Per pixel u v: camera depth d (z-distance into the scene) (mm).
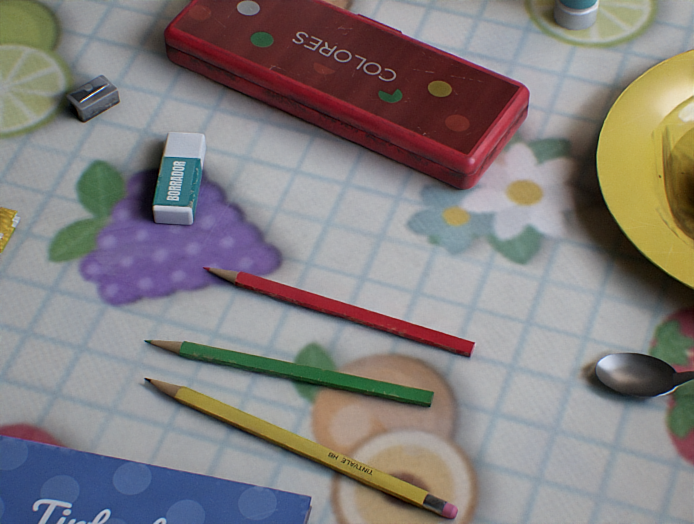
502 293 919
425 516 835
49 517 825
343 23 1013
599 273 927
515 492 843
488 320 908
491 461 854
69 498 831
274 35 1007
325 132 992
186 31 1009
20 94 1012
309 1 1025
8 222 942
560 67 1024
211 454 857
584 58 1028
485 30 1044
